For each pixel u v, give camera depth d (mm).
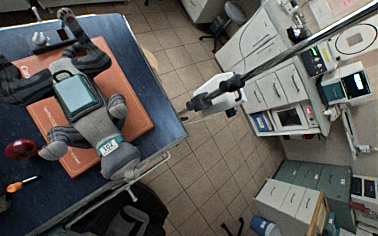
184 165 1216
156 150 410
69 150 288
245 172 1550
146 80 433
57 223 296
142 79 427
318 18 907
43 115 272
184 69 1399
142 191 863
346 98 781
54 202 262
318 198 1019
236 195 1431
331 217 1009
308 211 994
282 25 817
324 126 873
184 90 1354
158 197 993
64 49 314
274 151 1912
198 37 1588
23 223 227
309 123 1053
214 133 1429
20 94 184
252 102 1412
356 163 1155
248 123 1706
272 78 1082
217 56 1488
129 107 379
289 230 1171
